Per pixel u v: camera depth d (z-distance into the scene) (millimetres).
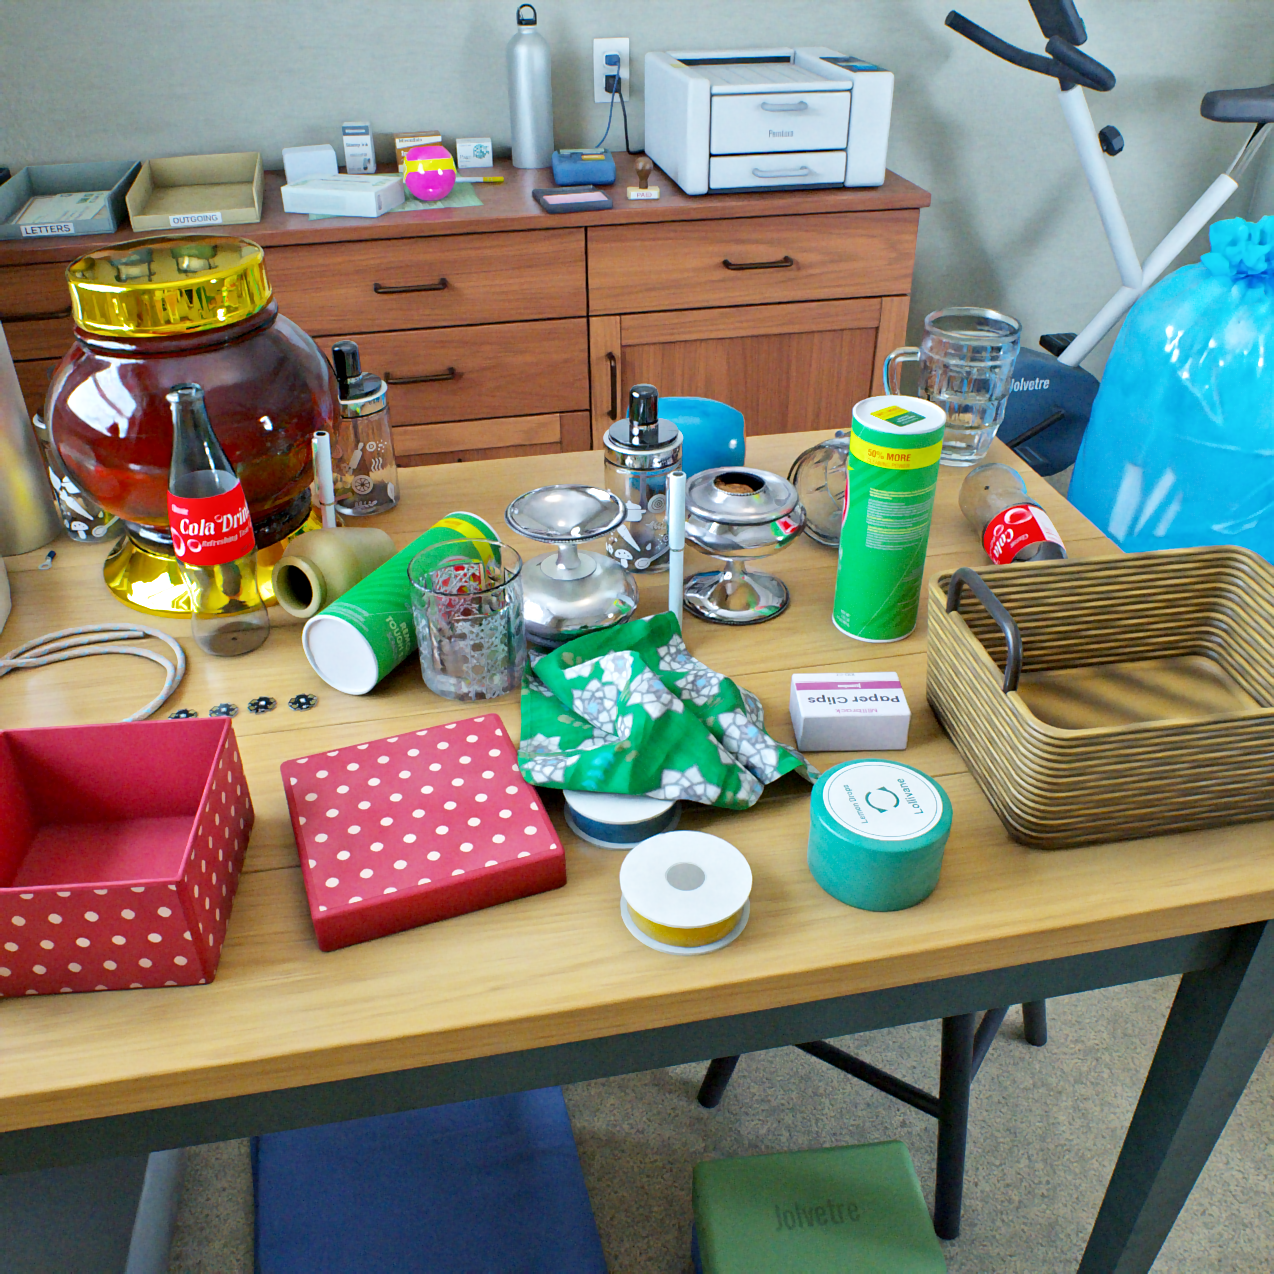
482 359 2055
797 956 658
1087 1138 1380
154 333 855
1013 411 2438
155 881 598
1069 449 2517
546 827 706
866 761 718
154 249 916
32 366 1910
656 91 2127
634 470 954
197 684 880
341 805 724
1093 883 702
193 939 622
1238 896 694
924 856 664
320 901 657
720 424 1084
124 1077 594
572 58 2236
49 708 856
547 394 2114
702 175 1986
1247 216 2689
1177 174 2601
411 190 1975
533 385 2100
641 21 2224
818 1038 769
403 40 2163
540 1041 640
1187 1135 916
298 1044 610
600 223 1953
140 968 630
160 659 897
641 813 722
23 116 2106
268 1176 1340
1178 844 729
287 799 730
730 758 749
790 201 1995
